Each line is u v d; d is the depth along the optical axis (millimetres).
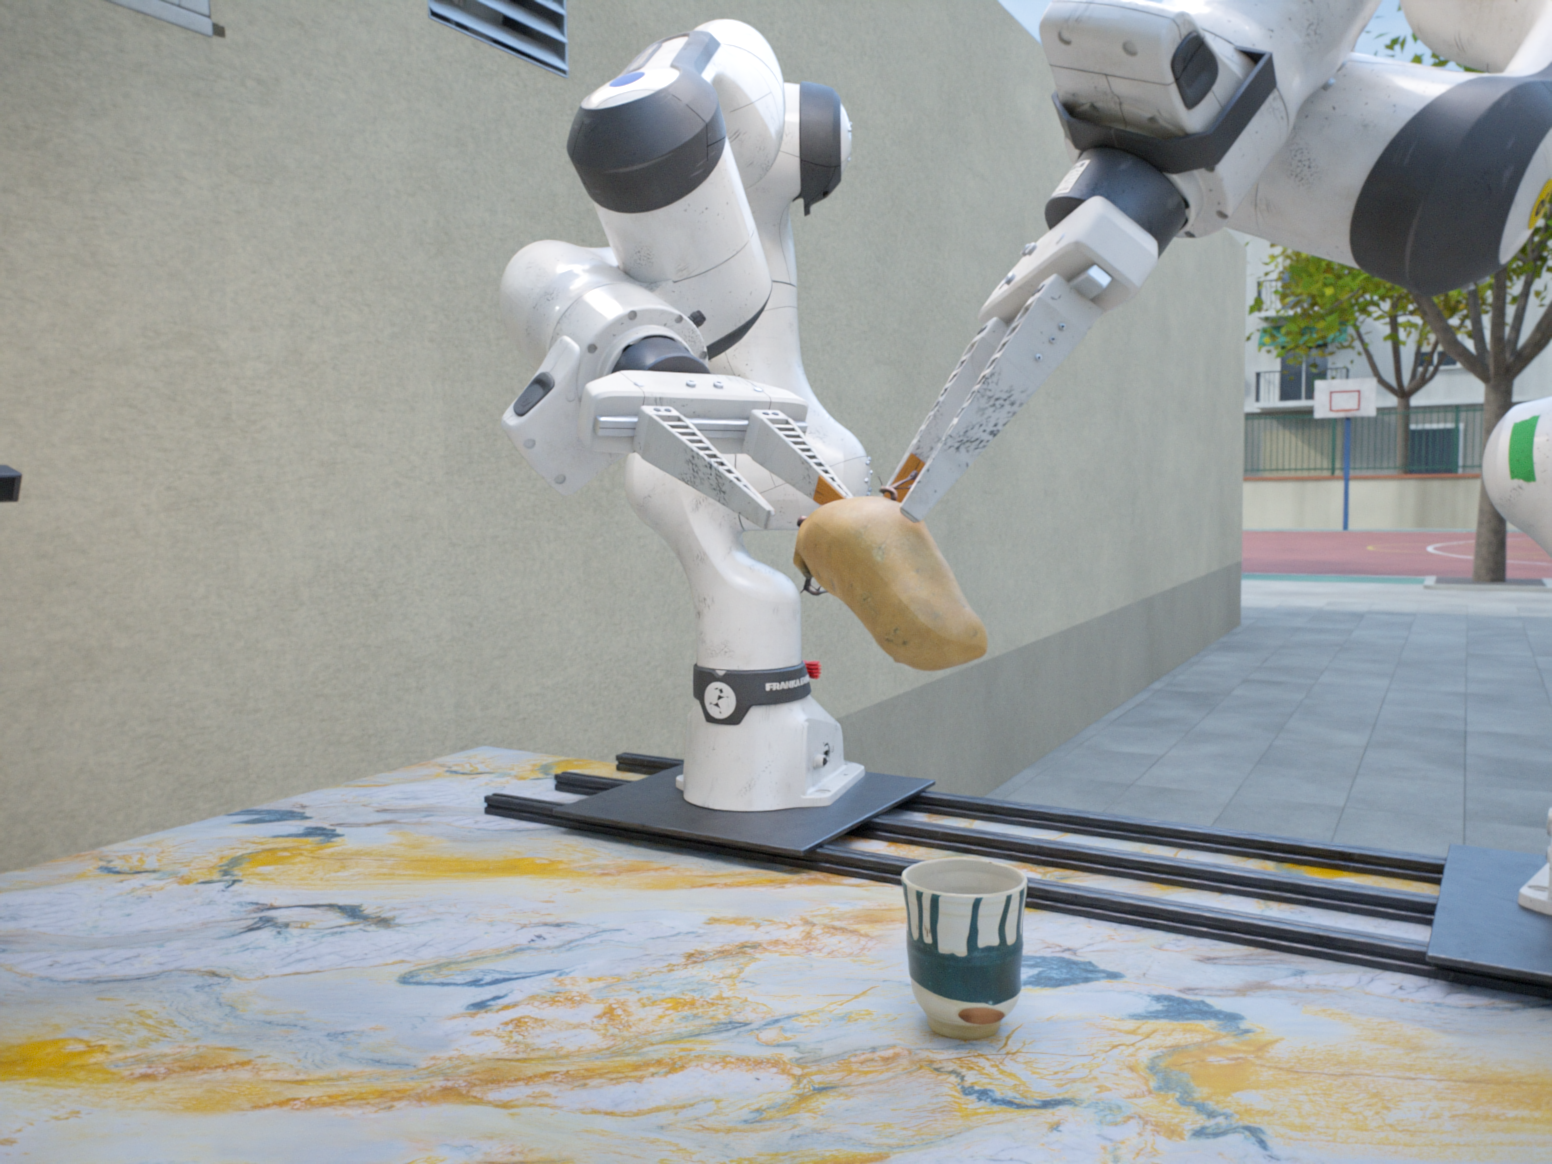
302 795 1438
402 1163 653
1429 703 6840
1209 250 8888
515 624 2484
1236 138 531
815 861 1131
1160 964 903
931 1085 728
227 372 1896
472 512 2368
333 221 2064
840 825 1183
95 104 1707
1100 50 510
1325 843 1126
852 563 521
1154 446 7505
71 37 1676
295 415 2007
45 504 1660
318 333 2043
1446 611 11327
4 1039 811
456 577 2335
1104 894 995
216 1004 859
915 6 4162
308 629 2040
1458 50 725
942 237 4428
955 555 4622
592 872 1135
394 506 2196
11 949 970
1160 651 7802
